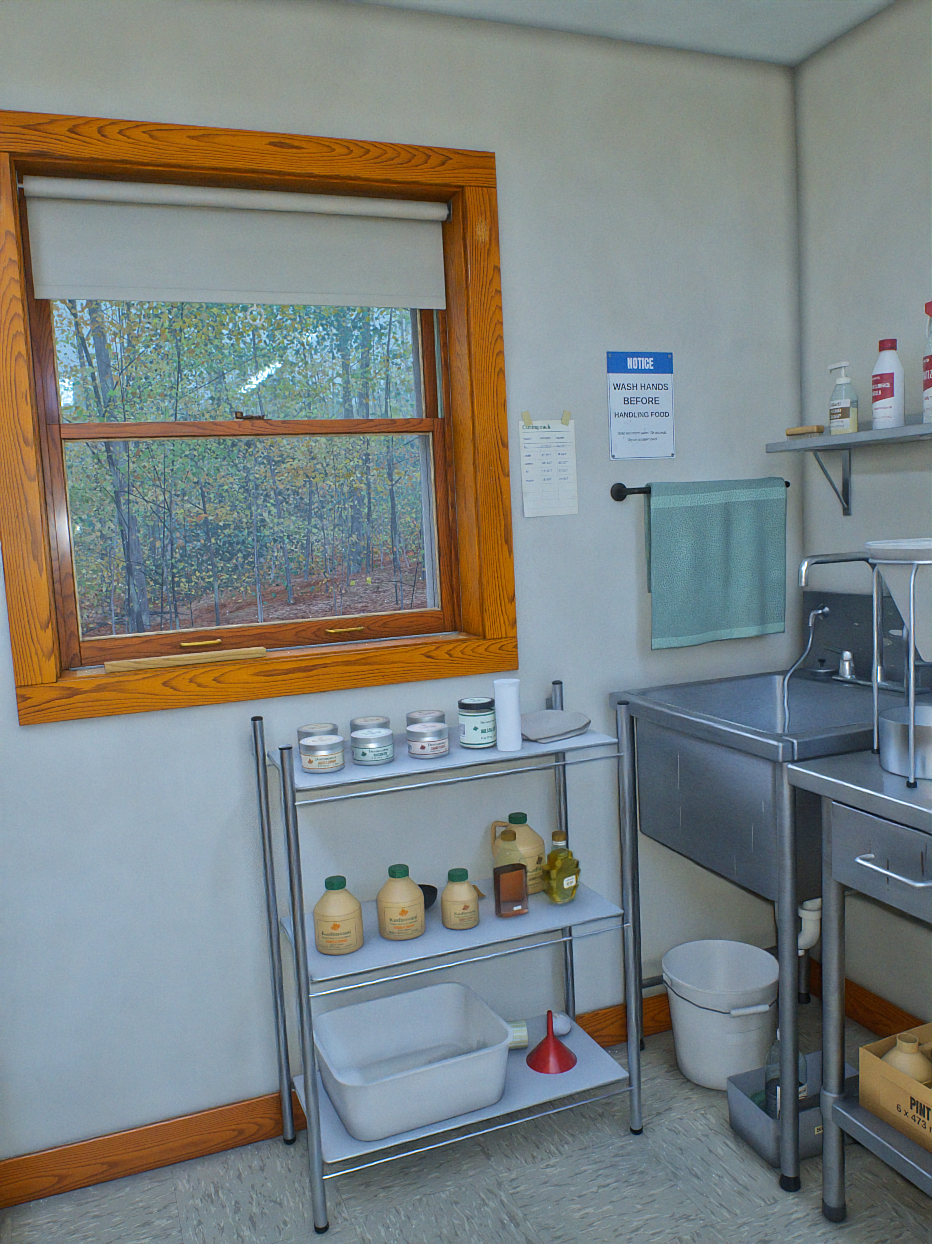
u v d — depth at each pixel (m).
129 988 2.022
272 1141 2.136
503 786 2.297
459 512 2.302
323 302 2.129
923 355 2.020
